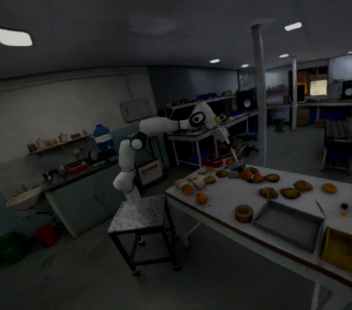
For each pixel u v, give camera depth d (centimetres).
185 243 140.8
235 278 107.5
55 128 188.5
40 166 181.5
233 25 157.2
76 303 102.9
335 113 396.2
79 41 124.8
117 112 246.4
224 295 97.3
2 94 139.6
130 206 109.6
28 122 164.5
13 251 144.9
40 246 171.9
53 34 99.9
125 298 105.9
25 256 156.1
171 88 315.3
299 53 318.7
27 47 102.9
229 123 336.6
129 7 97.0
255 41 168.5
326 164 201.9
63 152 199.9
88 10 87.3
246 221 73.2
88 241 174.0
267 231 65.4
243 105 417.3
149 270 128.4
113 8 93.2
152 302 101.1
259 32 161.4
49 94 175.7
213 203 94.2
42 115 174.7
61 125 193.2
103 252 155.2
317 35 196.8
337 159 198.5
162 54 224.9
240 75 514.0
